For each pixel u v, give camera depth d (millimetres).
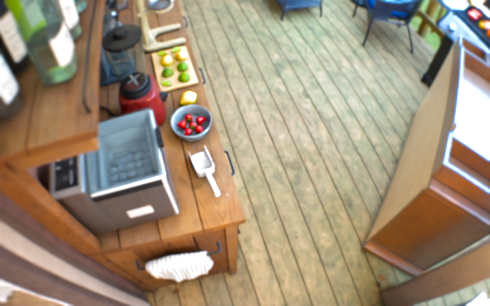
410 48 3043
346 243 1883
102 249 934
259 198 2057
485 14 2049
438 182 1151
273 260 1828
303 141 2311
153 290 1651
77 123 490
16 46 514
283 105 2498
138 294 1532
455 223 1205
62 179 738
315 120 2423
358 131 2375
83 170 765
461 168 1189
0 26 452
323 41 2992
